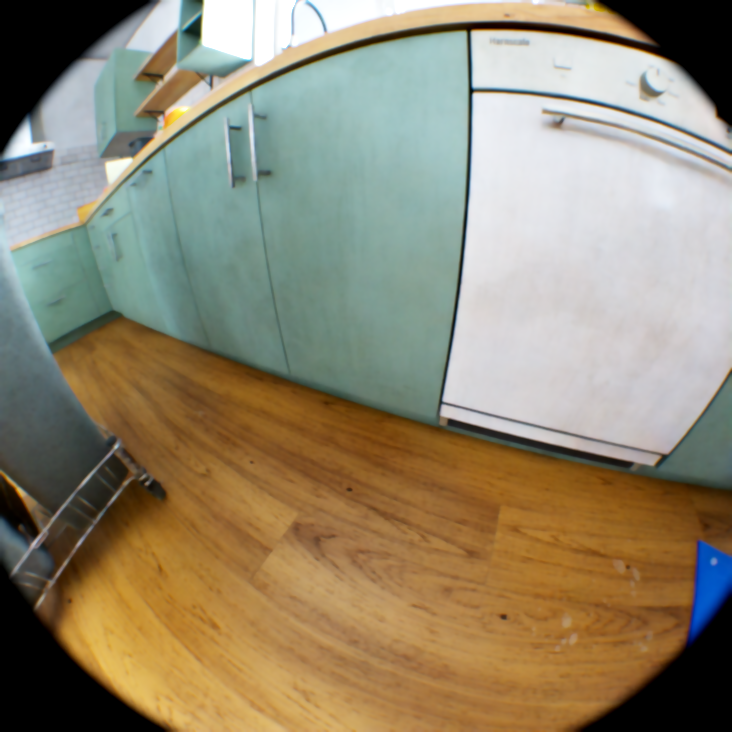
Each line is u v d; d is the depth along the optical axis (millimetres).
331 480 570
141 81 785
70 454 269
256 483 552
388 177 369
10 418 164
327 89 308
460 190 337
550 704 139
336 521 483
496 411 518
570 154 237
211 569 363
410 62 243
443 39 203
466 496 522
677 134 134
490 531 445
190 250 682
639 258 258
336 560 411
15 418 172
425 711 174
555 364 410
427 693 201
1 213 109
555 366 411
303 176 422
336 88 303
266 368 924
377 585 370
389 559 413
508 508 484
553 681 172
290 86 320
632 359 331
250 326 731
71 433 276
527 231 326
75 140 932
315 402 805
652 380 324
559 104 203
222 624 277
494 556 398
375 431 702
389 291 484
